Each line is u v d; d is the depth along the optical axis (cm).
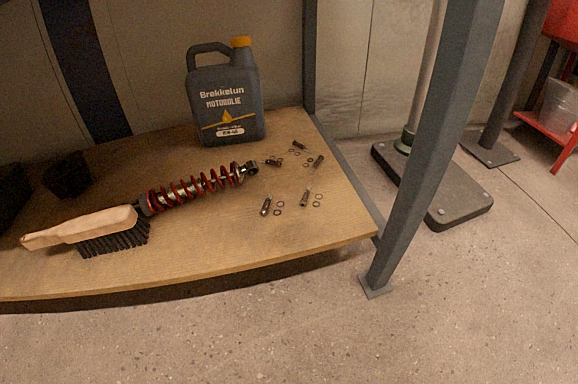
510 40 95.6
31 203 35.9
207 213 41.4
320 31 69.6
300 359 38.5
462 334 41.9
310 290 50.6
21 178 34.1
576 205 75.9
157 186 46.0
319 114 91.3
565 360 32.0
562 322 39.7
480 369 35.2
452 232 65.1
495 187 82.9
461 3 15.3
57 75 42.0
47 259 26.6
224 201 44.2
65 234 25.0
